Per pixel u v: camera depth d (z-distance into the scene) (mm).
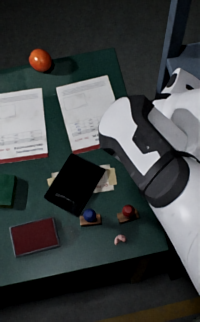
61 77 1197
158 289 1703
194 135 619
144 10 2247
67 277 1534
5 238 1025
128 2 2271
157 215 469
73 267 996
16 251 1001
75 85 1183
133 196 1060
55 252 1011
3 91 1184
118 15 2237
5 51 2164
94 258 1003
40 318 1669
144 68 2105
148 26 2205
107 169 1088
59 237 1024
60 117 1148
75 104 1160
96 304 1686
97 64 1211
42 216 1045
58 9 2262
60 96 1171
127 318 1662
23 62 2135
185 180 446
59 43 2175
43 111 1155
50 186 1067
